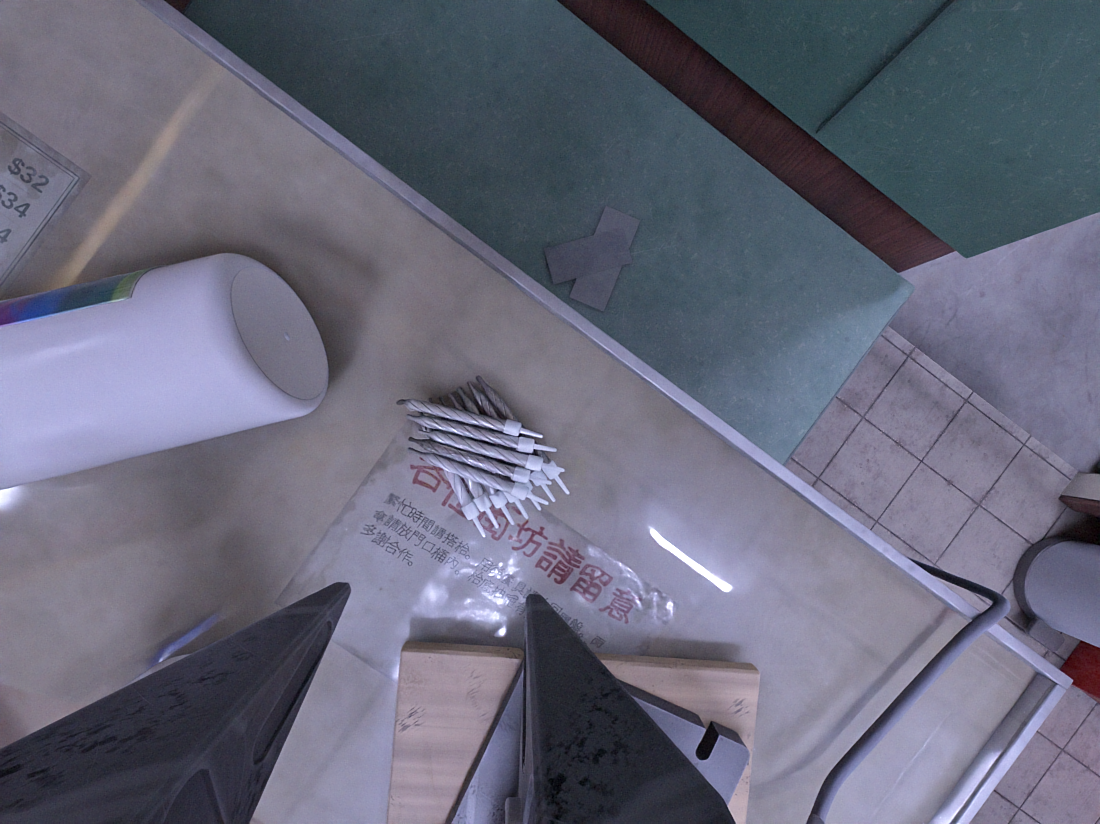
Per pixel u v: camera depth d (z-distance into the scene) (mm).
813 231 509
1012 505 1008
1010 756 218
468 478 195
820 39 374
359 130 482
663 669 200
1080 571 912
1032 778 1033
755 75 435
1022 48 305
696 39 442
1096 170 338
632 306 503
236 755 58
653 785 52
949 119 366
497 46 486
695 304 506
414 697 196
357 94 481
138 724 53
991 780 218
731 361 510
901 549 1000
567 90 491
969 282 984
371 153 484
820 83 404
